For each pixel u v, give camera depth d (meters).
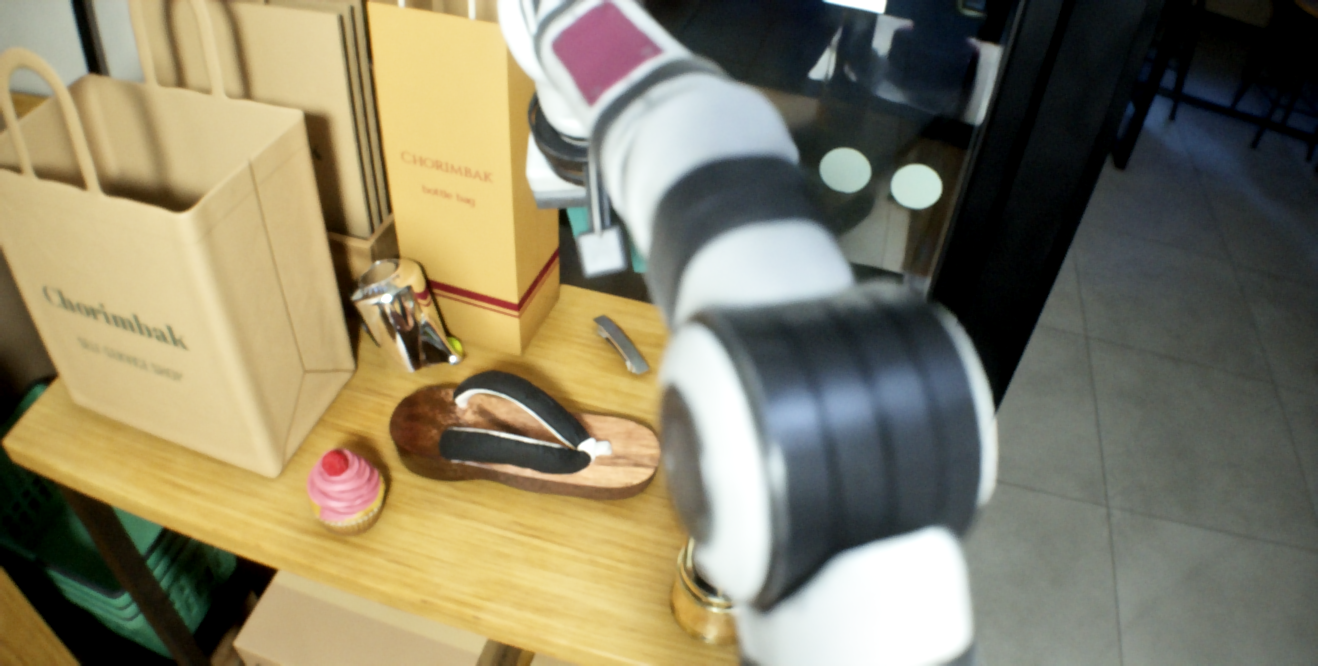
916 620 0.190
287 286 0.678
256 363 0.658
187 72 0.750
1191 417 2.186
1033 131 0.750
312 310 0.724
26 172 0.547
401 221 0.795
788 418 0.180
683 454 0.202
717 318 0.198
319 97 0.741
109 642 1.226
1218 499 1.983
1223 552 1.865
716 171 0.231
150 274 0.584
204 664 1.038
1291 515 1.967
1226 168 3.294
